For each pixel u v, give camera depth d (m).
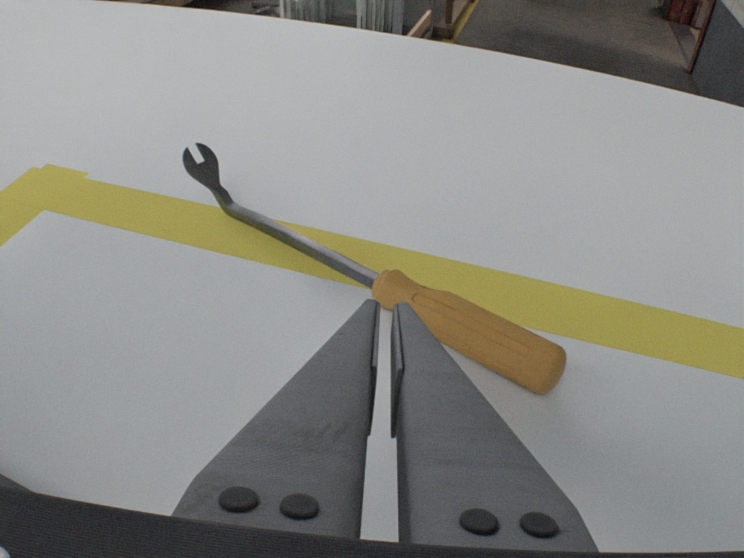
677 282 0.274
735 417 0.214
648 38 3.329
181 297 0.248
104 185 0.309
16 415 0.197
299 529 0.060
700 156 0.377
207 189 0.310
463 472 0.075
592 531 0.178
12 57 0.452
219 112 0.379
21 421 0.195
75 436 0.193
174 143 0.346
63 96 0.393
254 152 0.342
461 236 0.291
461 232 0.293
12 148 0.337
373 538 0.174
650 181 0.345
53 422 0.196
